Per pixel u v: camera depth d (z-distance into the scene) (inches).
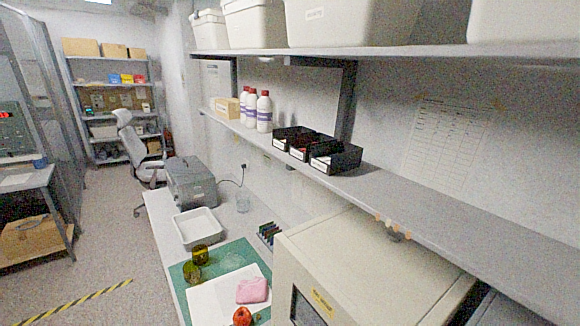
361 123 38.39
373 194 26.91
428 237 20.45
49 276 81.41
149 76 169.22
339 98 38.10
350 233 29.07
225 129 88.29
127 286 79.46
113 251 93.18
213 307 37.82
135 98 168.57
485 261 18.18
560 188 21.90
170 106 165.64
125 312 71.42
